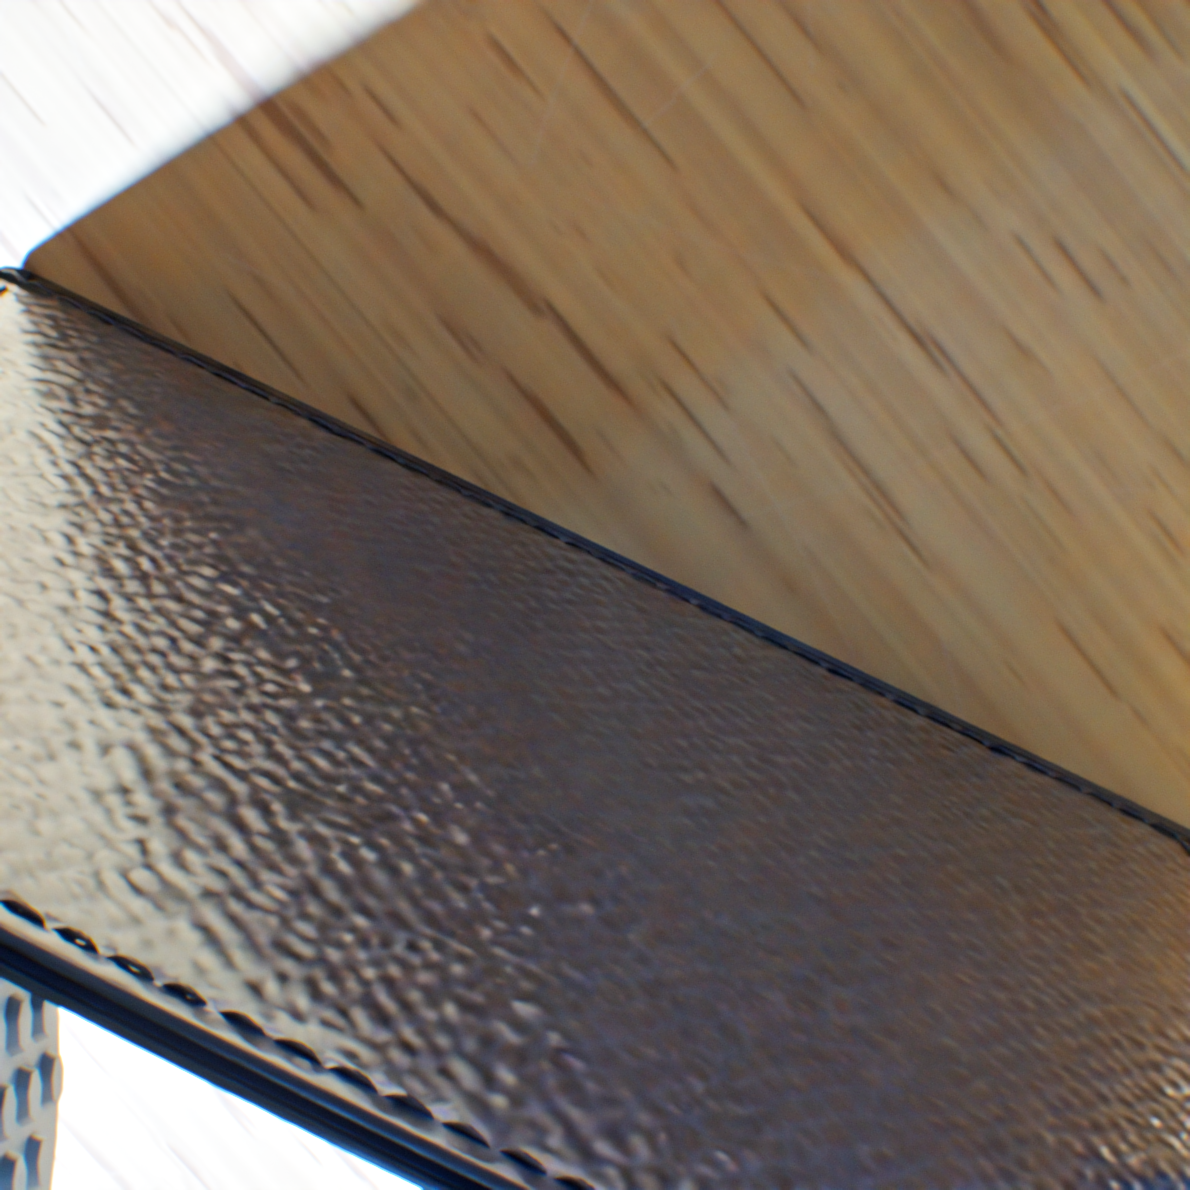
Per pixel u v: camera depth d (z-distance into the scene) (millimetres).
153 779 103
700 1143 95
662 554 157
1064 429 148
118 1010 89
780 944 114
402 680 124
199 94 153
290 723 114
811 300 149
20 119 156
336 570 134
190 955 91
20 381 140
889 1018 112
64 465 131
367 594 132
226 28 151
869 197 146
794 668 151
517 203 151
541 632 138
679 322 151
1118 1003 125
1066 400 148
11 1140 101
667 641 146
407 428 157
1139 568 150
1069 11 140
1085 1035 119
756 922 115
